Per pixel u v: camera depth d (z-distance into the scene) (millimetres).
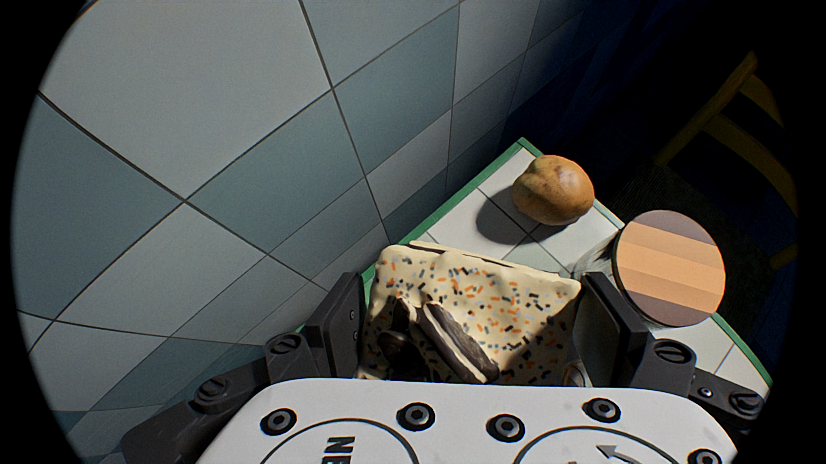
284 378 84
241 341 526
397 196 537
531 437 54
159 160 218
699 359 332
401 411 61
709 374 77
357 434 57
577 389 65
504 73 480
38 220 176
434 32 316
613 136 1261
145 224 245
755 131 1228
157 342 364
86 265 228
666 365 76
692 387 74
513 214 403
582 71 731
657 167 720
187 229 281
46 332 233
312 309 647
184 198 256
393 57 305
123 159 198
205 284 355
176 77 187
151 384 419
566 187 336
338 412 63
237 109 234
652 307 254
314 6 216
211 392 86
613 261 275
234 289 403
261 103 245
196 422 80
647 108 1293
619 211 694
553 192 338
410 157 471
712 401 69
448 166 594
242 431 60
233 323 464
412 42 306
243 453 55
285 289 502
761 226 1096
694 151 1216
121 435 456
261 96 240
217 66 201
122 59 158
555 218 355
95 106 164
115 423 419
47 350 244
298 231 410
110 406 381
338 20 237
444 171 599
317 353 102
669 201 696
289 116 273
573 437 53
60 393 290
